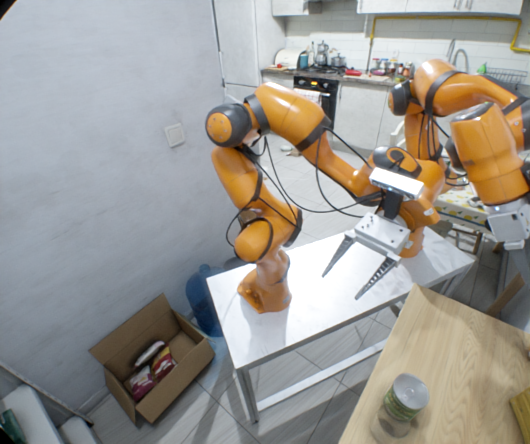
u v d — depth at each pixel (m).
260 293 0.945
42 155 0.794
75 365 1.150
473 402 0.644
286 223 0.797
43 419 0.849
